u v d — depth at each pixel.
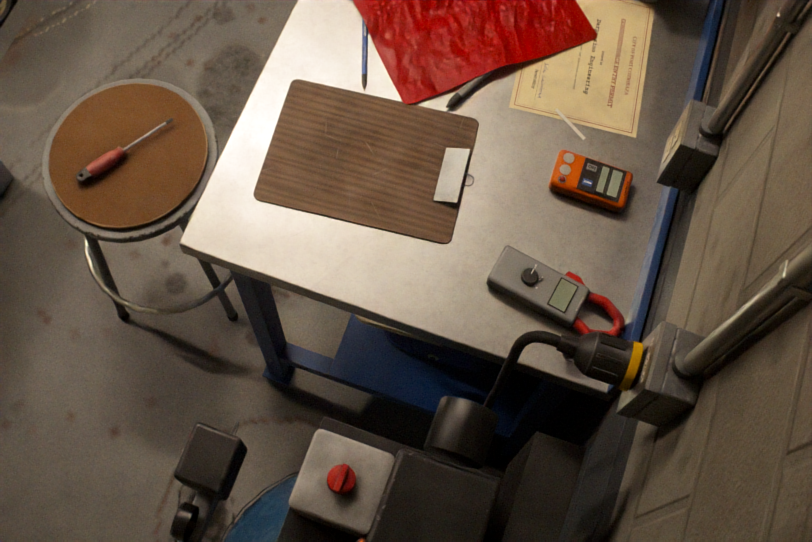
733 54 1.361
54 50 2.603
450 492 1.022
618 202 1.481
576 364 0.997
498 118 1.558
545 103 1.572
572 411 1.838
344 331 2.350
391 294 1.439
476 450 1.032
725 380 0.856
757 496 0.665
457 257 1.466
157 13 2.662
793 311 0.728
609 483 1.226
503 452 2.218
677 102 1.589
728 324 0.811
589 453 1.467
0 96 2.542
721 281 1.000
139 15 2.657
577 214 1.503
